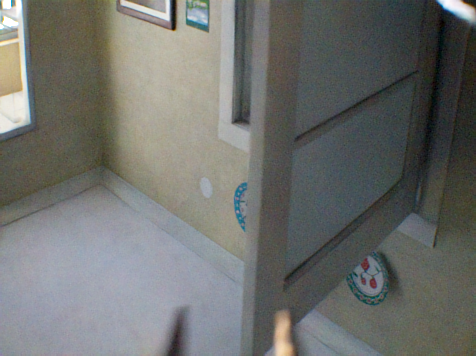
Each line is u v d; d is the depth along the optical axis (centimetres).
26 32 306.6
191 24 277.0
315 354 248.9
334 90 144.3
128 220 331.1
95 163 365.8
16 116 435.7
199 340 253.2
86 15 331.2
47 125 331.6
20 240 308.1
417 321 223.3
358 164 166.6
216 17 264.1
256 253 132.1
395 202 193.8
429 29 179.9
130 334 253.7
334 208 161.1
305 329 260.9
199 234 311.1
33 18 306.1
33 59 313.1
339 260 169.2
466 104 188.5
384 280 227.5
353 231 171.9
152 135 322.1
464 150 192.9
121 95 335.4
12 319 255.6
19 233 313.6
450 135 194.1
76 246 306.9
